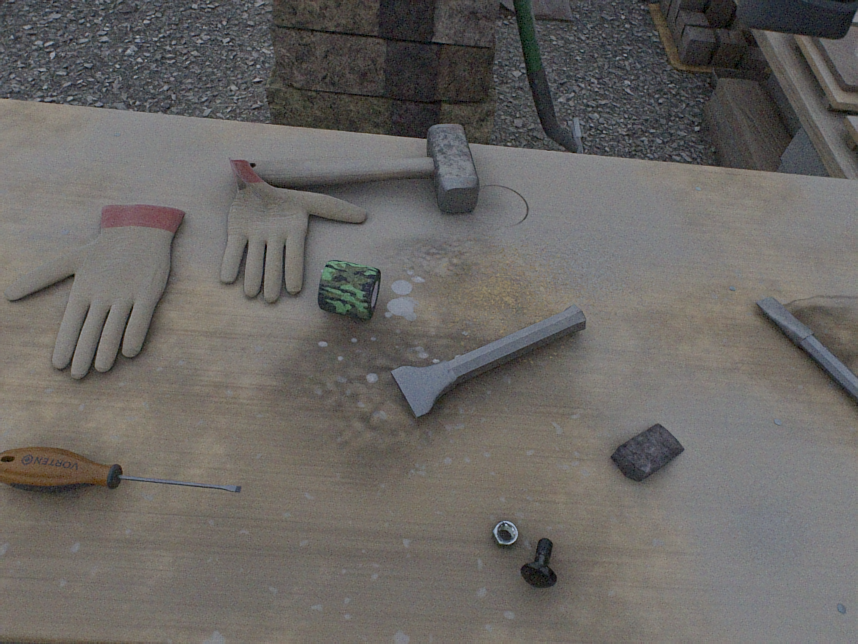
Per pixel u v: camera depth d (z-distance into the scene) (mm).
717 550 525
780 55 1656
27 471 480
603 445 574
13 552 474
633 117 2190
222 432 548
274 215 700
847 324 691
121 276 616
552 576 476
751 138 1924
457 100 1302
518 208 756
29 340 585
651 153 2080
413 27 1156
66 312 594
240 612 464
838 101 1462
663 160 2062
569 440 574
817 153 1467
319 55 1211
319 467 537
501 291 674
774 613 498
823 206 811
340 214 707
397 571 491
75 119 780
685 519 538
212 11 2364
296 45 1196
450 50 1197
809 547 534
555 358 628
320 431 557
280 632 458
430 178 748
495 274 688
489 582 493
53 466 483
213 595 469
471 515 524
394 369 603
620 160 830
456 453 556
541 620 479
